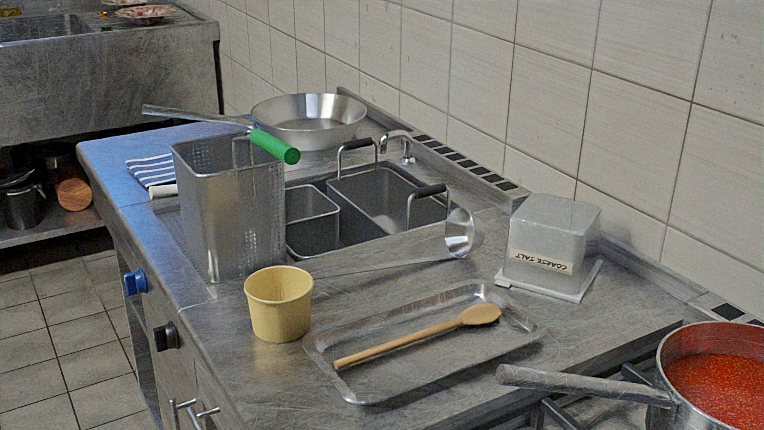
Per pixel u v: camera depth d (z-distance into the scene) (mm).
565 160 1339
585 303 1151
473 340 1062
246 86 2719
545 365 1014
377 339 1062
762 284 1047
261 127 1709
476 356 998
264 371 998
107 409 2245
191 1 3067
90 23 2862
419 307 1122
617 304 1149
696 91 1070
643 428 983
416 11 1648
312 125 1841
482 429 915
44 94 2612
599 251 1289
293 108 1882
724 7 1003
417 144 1659
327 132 1669
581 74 1258
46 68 2582
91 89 2686
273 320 1035
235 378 985
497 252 1291
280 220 1223
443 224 1384
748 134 1014
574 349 1046
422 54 1665
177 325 1142
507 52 1411
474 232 1222
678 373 921
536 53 1343
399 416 922
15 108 2582
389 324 1094
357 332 1073
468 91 1547
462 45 1529
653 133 1154
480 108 1524
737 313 1066
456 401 948
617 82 1194
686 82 1082
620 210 1250
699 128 1080
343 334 1064
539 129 1381
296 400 947
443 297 1142
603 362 1050
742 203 1046
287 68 2351
